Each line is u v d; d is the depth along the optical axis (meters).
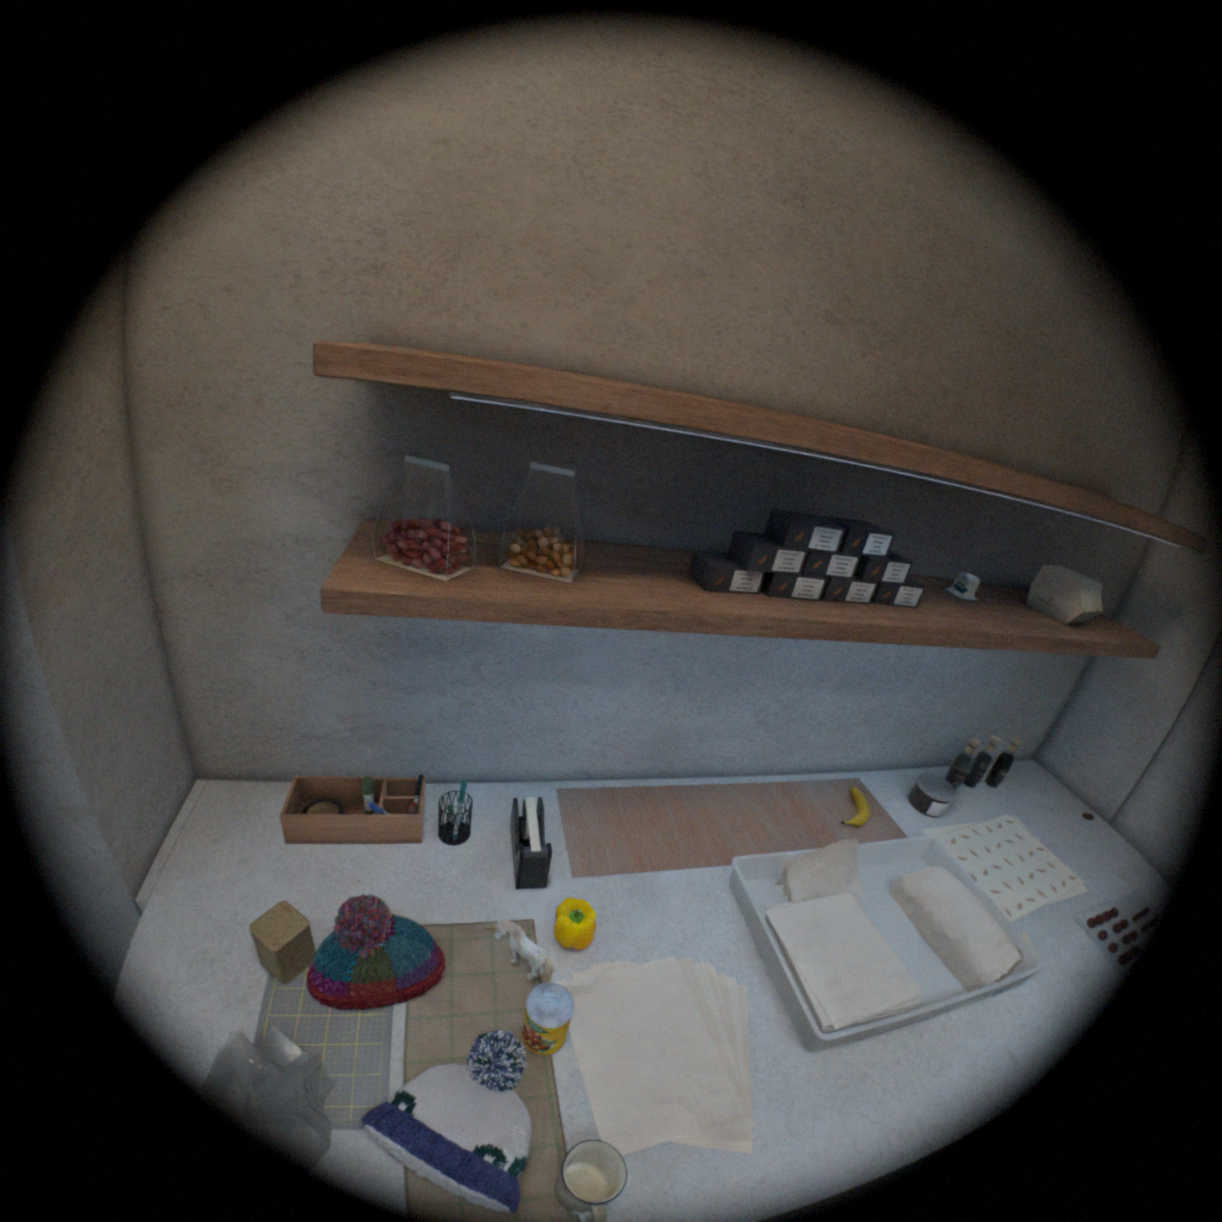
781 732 1.525
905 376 1.107
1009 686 1.674
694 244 0.909
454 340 0.906
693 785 1.498
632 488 1.100
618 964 0.994
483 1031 0.841
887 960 1.006
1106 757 1.644
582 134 0.792
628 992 0.944
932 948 1.109
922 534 1.310
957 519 1.313
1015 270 1.036
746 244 0.925
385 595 0.746
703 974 0.999
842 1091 0.822
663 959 1.014
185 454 0.885
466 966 0.939
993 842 1.454
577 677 1.288
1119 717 1.612
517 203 0.825
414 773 1.318
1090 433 1.280
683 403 0.711
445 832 1.165
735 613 0.895
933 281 1.019
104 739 0.823
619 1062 0.829
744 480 1.144
